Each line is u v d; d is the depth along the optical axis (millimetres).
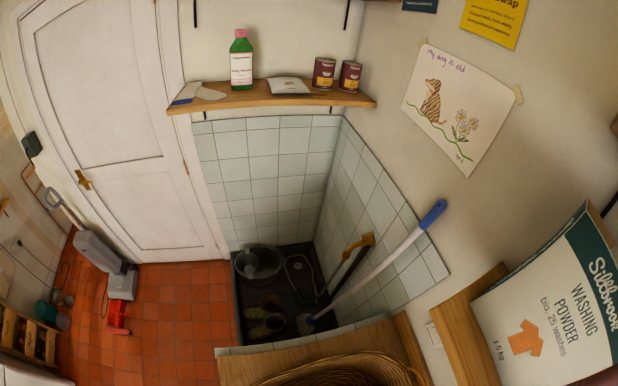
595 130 84
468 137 352
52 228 1135
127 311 1121
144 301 1229
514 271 182
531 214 220
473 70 299
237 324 1170
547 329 87
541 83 165
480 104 306
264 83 708
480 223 339
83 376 536
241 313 1318
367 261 835
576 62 84
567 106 127
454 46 327
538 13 112
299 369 392
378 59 620
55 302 821
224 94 601
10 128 522
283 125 922
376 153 731
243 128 883
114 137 720
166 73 625
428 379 399
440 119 423
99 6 329
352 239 970
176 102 549
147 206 1064
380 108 667
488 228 318
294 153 1048
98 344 815
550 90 152
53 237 1128
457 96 359
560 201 161
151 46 532
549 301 98
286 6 575
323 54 737
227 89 646
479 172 338
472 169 353
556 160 166
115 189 910
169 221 1200
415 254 544
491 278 251
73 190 778
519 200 247
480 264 331
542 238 193
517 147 243
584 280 59
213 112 801
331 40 700
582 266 66
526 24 146
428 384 388
